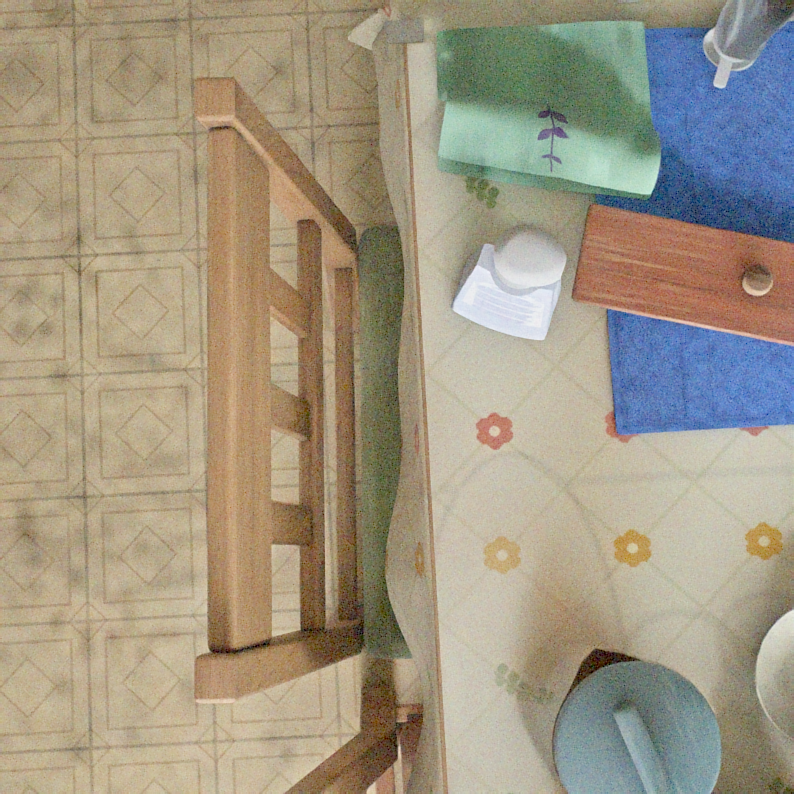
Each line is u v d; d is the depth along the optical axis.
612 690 0.732
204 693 0.839
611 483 0.994
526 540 0.989
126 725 1.658
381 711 1.379
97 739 1.656
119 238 1.732
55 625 1.673
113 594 1.678
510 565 0.987
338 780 0.981
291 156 1.039
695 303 0.995
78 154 1.746
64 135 1.749
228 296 0.880
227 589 0.857
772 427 0.999
